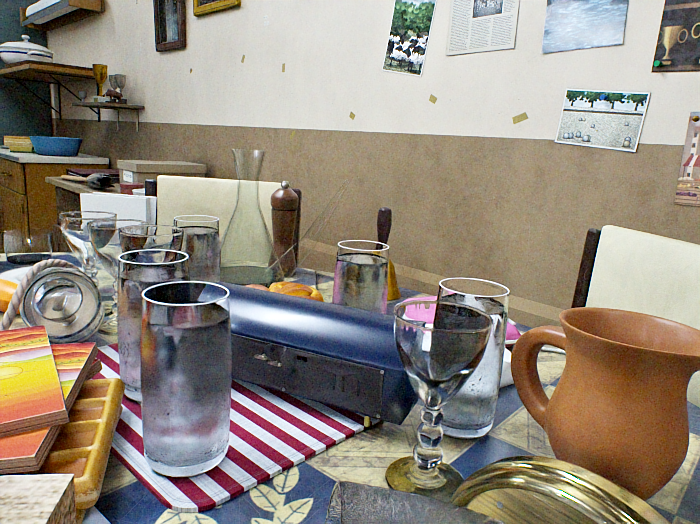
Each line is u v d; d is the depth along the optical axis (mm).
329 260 1573
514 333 712
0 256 958
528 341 462
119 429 462
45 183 2587
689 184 882
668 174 904
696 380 625
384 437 483
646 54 909
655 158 916
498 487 303
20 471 335
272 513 377
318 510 383
